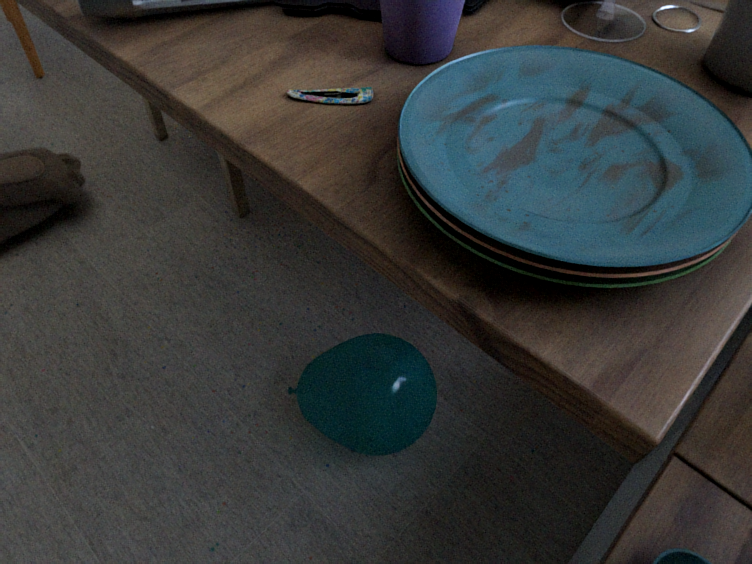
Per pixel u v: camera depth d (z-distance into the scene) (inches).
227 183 50.50
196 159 59.03
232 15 17.68
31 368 42.81
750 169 10.98
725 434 20.84
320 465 38.19
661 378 9.49
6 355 43.53
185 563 34.23
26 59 71.56
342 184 12.59
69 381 42.13
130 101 65.77
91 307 46.56
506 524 35.85
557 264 9.75
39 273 48.85
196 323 45.62
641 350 9.84
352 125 14.01
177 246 51.05
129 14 16.81
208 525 35.65
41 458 38.33
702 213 10.51
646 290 10.71
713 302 10.53
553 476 37.85
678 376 9.52
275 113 14.31
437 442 39.32
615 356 9.76
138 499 36.64
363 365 33.95
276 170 12.93
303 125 14.00
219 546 34.86
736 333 34.93
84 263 49.64
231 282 48.40
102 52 16.71
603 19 17.69
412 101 12.39
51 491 36.92
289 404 41.08
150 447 38.90
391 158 13.19
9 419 40.13
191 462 38.25
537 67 13.73
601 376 9.51
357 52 16.28
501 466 38.26
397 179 12.71
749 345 23.37
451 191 10.76
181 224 52.85
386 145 13.50
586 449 39.09
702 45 16.69
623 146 12.36
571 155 12.15
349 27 17.24
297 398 37.79
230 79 15.31
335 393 34.09
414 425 34.12
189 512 36.15
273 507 36.39
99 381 42.15
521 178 11.65
